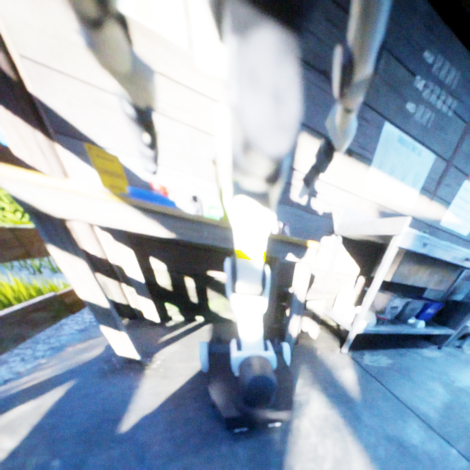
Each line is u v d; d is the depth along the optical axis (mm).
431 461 800
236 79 241
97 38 288
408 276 1643
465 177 1498
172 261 1240
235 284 679
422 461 791
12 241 815
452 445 902
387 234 1017
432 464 787
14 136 770
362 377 1295
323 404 985
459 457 846
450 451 867
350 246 1580
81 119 790
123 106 427
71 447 595
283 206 1232
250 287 703
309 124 1017
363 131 1108
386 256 1048
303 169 1137
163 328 1378
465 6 913
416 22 901
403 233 934
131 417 722
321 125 1034
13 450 560
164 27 711
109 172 793
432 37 949
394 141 1188
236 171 399
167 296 1376
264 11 270
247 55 229
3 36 657
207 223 689
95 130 818
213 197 1091
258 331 754
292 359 1332
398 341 2121
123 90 403
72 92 744
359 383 1222
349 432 854
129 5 666
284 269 1528
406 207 1508
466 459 850
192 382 948
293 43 275
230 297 713
